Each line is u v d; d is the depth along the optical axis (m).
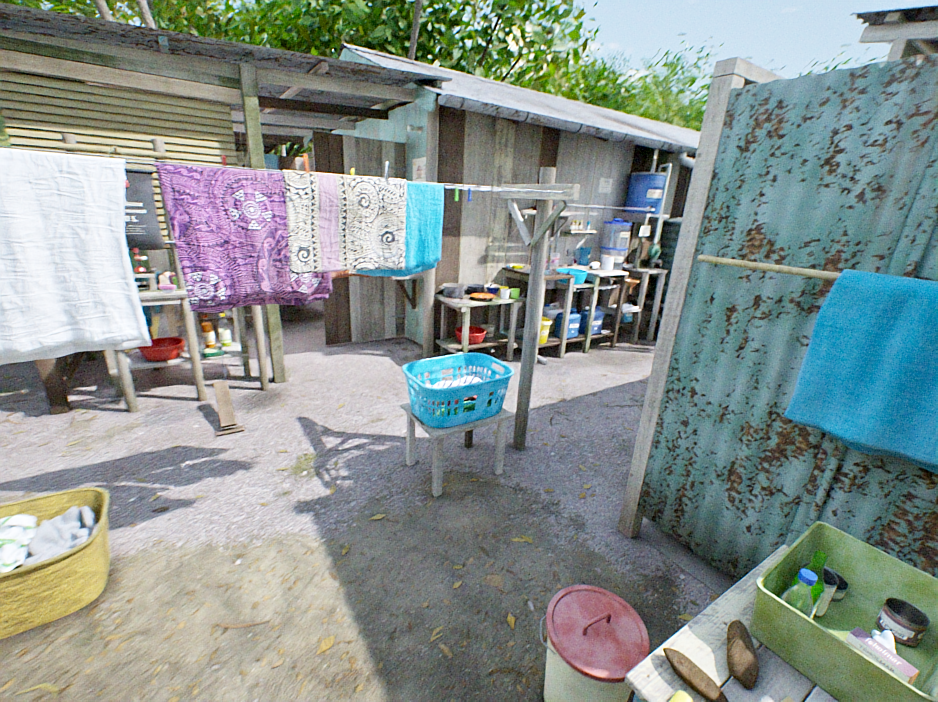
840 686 0.924
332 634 1.582
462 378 2.525
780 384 1.484
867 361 1.187
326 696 1.382
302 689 1.400
